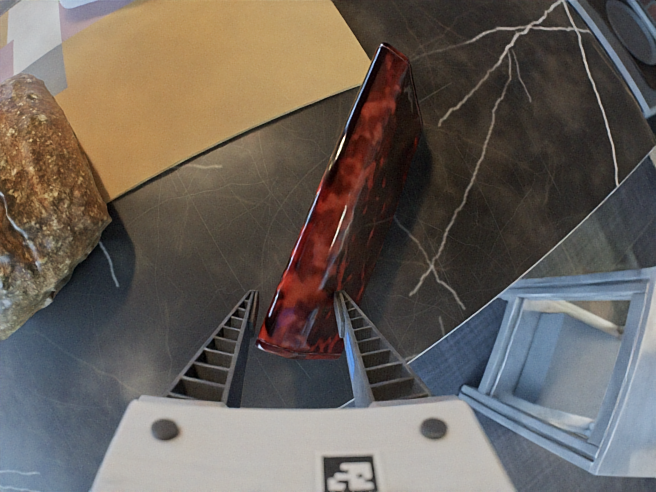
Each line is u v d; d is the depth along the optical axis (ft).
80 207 0.619
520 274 0.863
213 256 0.797
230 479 0.200
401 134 0.724
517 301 2.922
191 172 0.810
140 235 0.785
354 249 0.670
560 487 3.258
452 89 0.896
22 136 0.539
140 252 0.781
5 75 0.766
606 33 3.211
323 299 0.610
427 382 3.241
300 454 0.226
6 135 0.517
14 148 0.523
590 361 2.559
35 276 0.580
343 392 0.795
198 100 0.816
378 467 0.215
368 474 0.209
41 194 0.553
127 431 0.224
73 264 0.650
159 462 0.203
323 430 0.248
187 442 0.225
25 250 0.559
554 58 0.954
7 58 0.771
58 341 0.736
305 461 0.220
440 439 0.238
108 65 0.802
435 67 0.898
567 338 2.554
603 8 3.259
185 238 0.795
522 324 2.870
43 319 0.736
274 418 0.258
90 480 0.702
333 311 0.667
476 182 0.875
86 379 0.735
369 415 0.264
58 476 0.690
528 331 2.870
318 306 0.602
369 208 0.679
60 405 0.718
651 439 1.400
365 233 0.698
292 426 0.251
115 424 0.732
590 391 2.536
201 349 0.438
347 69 0.859
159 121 0.802
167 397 0.342
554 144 0.915
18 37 0.780
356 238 0.662
